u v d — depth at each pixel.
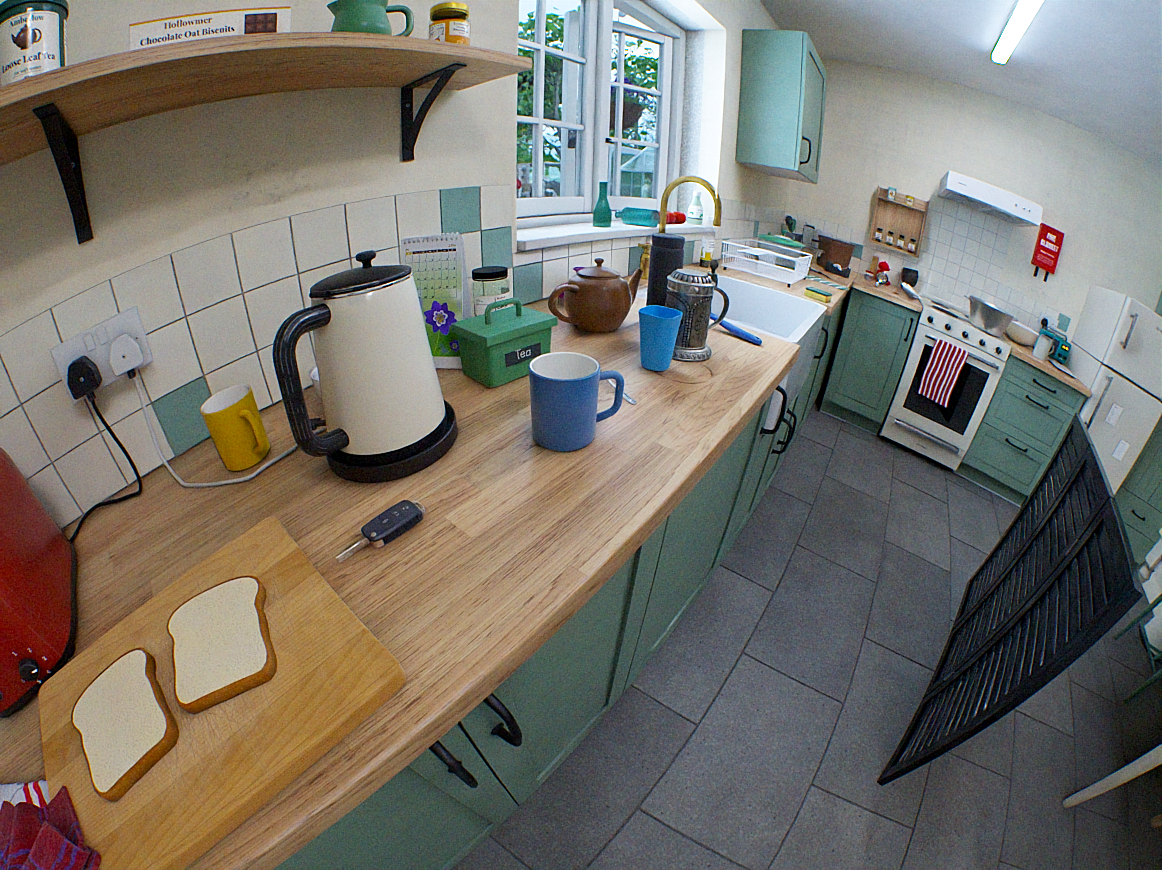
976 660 0.761
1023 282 1.534
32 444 0.258
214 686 0.205
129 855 0.088
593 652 0.640
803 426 2.371
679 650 1.241
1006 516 1.676
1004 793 0.604
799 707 1.040
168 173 0.309
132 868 0.082
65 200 0.200
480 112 0.660
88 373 0.292
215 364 0.495
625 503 0.444
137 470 0.384
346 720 0.225
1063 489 0.716
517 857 0.723
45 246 0.201
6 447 0.220
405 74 0.445
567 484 0.467
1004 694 0.506
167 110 0.253
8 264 0.162
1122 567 0.304
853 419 2.403
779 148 1.435
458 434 0.541
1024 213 1.141
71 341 0.269
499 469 0.485
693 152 1.533
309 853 0.244
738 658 1.208
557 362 0.523
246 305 0.504
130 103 0.184
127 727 0.152
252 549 0.333
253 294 0.505
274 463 0.480
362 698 0.237
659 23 1.067
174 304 0.402
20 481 0.204
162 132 0.269
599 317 0.807
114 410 0.369
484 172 0.749
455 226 0.759
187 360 0.452
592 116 1.132
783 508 1.782
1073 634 0.379
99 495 0.372
